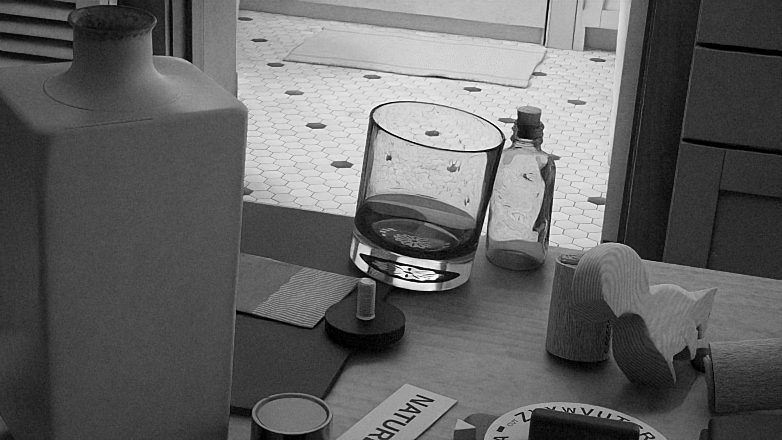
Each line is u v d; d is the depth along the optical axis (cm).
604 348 66.9
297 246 79.1
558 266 66.6
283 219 83.2
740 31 165.9
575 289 62.9
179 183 49.7
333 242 80.0
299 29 422.1
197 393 54.6
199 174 50.0
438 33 428.3
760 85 167.7
